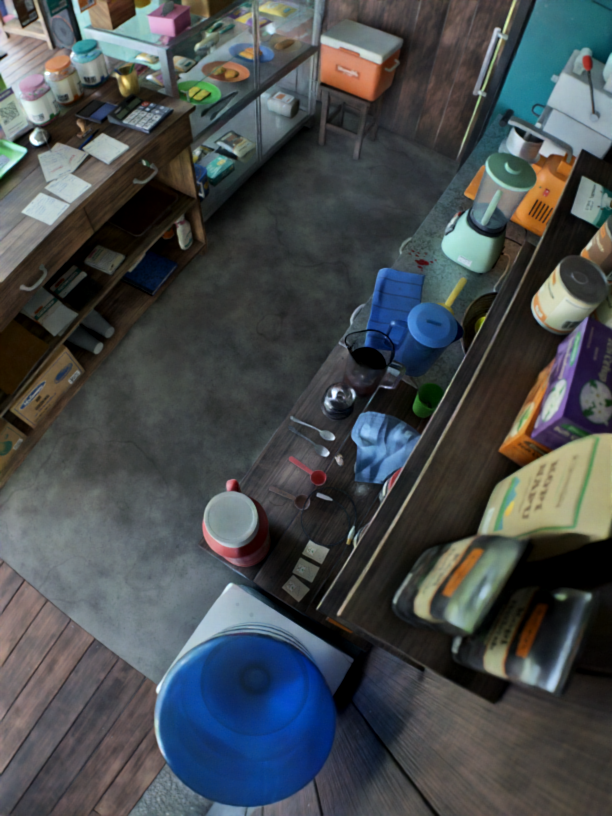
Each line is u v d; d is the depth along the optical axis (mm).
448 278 1548
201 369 2337
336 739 905
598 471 362
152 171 1783
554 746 334
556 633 335
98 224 1695
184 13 1555
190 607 1956
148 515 2086
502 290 987
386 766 608
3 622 1885
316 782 821
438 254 1581
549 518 378
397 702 746
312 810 732
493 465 561
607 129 1434
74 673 1831
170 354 2361
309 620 1954
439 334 1225
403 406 1384
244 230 2644
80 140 1655
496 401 590
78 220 1592
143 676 1845
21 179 1582
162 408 2262
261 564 1220
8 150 1637
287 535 1249
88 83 1741
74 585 1963
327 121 2755
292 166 2839
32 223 1504
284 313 2459
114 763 1704
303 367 2357
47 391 2061
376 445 1285
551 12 1423
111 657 1865
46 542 2021
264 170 2819
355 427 1302
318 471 1297
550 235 693
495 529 480
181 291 2490
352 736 831
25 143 1655
